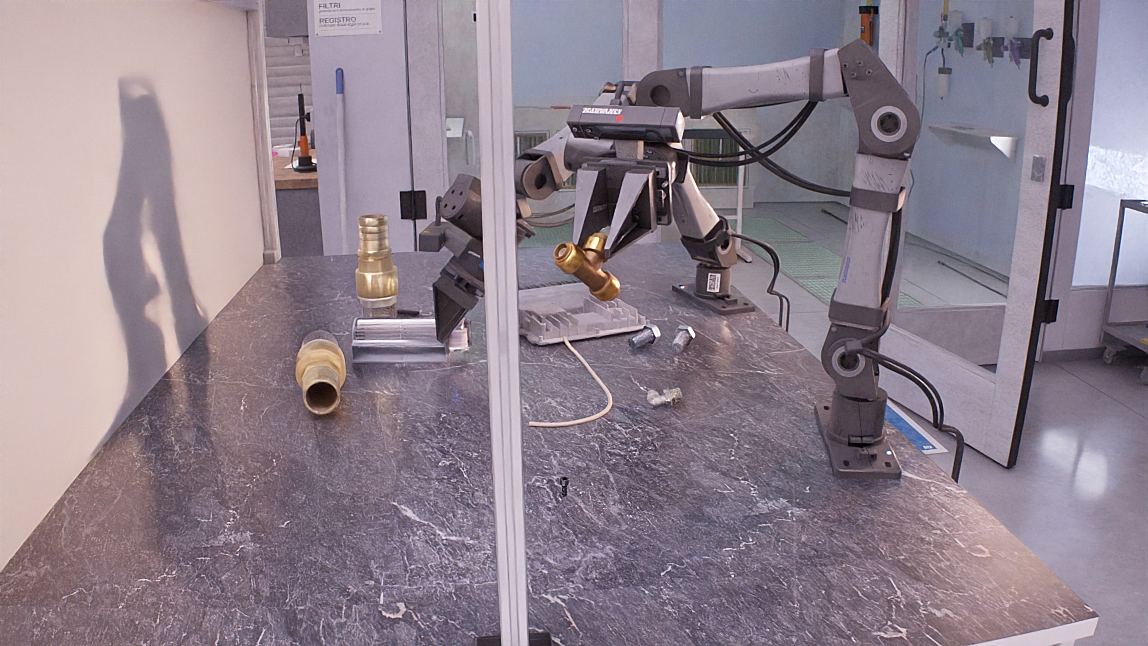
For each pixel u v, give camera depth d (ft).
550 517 2.744
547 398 3.705
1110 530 7.594
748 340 4.413
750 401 3.639
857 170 2.856
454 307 4.079
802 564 2.445
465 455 3.181
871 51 2.683
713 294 5.023
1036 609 2.147
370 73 9.973
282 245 10.978
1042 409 10.523
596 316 4.604
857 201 2.877
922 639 2.074
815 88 2.816
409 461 3.134
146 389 3.749
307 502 2.832
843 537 2.577
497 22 1.556
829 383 3.819
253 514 2.746
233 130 5.418
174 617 2.190
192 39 4.517
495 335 1.727
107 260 3.358
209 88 4.867
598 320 4.535
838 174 25.892
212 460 3.123
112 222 3.418
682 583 2.377
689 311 4.920
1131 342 11.277
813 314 14.724
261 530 2.650
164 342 4.026
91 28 3.154
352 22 9.756
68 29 2.939
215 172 4.997
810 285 16.509
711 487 2.918
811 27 24.473
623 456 3.161
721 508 2.778
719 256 4.895
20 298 2.600
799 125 3.147
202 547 2.540
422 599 2.314
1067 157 11.244
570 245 2.741
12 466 2.478
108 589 2.294
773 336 4.470
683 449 3.208
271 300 5.249
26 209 2.651
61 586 2.289
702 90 2.978
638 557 2.512
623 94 4.363
